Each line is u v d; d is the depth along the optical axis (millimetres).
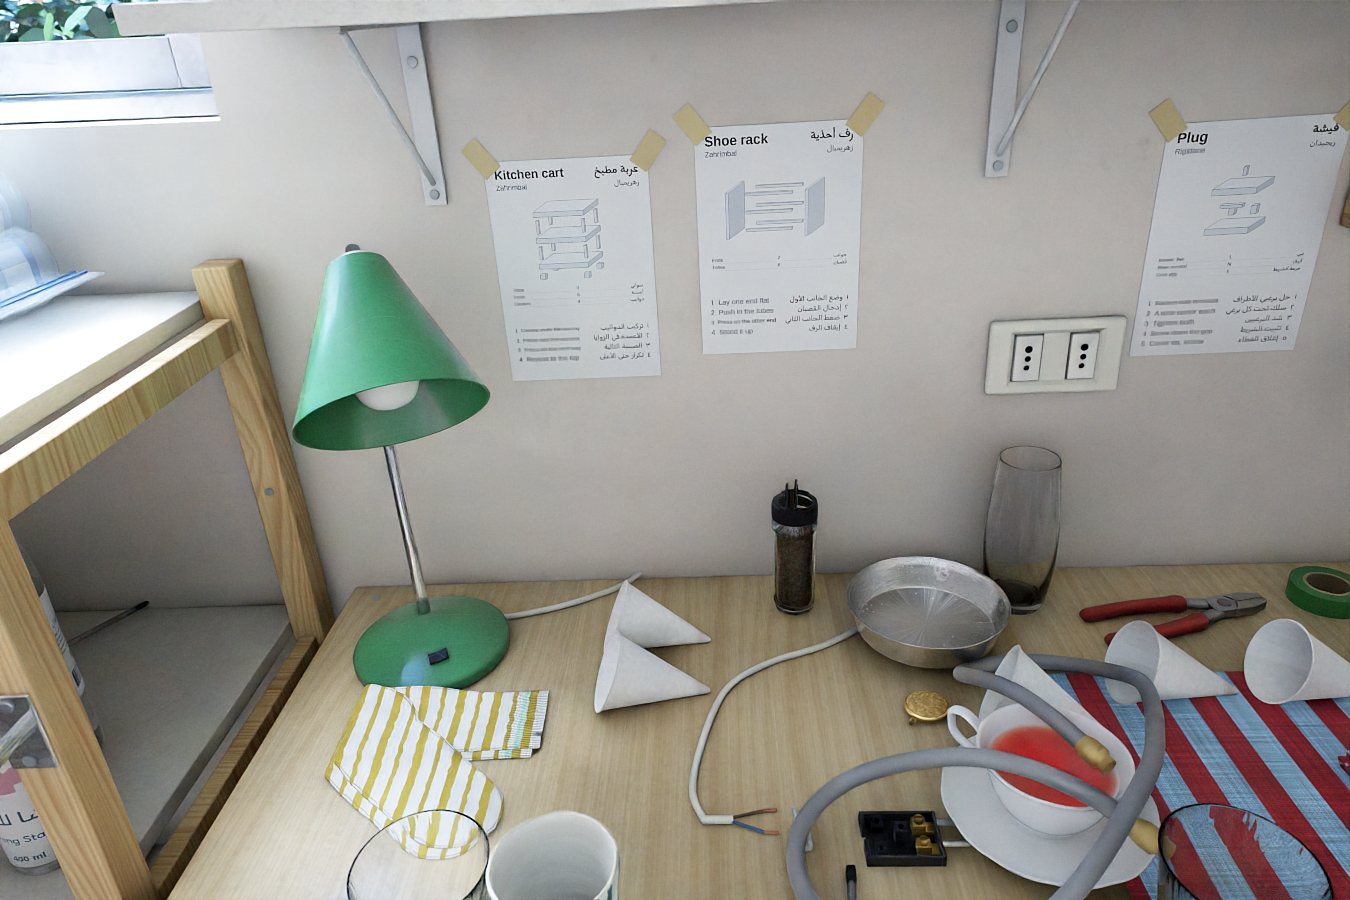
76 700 644
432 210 863
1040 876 641
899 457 956
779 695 843
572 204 856
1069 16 651
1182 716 793
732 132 824
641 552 1015
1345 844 674
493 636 916
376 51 807
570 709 841
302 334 920
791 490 930
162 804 796
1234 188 832
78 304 875
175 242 885
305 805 758
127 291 907
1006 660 818
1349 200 828
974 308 886
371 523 1010
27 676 601
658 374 924
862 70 801
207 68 818
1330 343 890
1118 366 898
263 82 821
